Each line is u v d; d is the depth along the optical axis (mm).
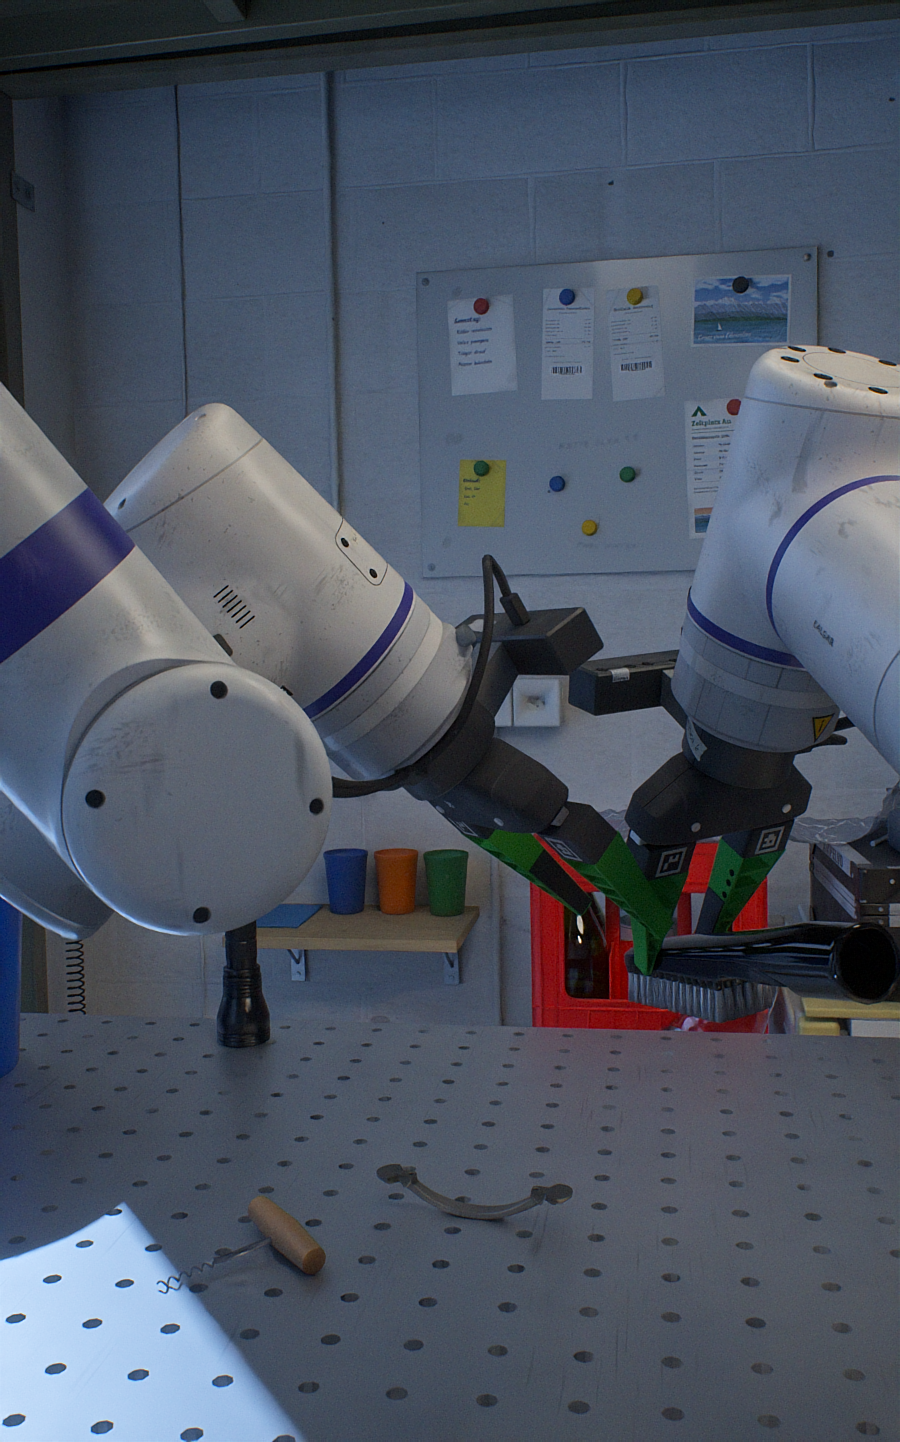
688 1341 779
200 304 2127
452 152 2044
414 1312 819
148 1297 845
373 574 654
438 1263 886
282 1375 753
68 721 448
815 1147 1061
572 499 2038
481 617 781
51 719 449
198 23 1819
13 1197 1000
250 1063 1298
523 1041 1348
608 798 2069
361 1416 712
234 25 1811
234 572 617
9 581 438
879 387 614
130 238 2139
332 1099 1193
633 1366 754
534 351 2033
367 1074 1258
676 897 778
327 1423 706
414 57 1854
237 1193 998
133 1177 1031
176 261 2130
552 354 2028
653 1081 1222
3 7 1836
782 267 1964
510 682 728
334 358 2082
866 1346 770
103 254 2149
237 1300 838
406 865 2044
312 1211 964
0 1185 1022
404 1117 1146
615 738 2061
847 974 693
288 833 473
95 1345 789
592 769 2071
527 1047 1329
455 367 2054
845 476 605
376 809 2131
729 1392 727
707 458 2000
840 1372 744
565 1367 755
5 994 1269
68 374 2155
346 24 1803
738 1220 935
